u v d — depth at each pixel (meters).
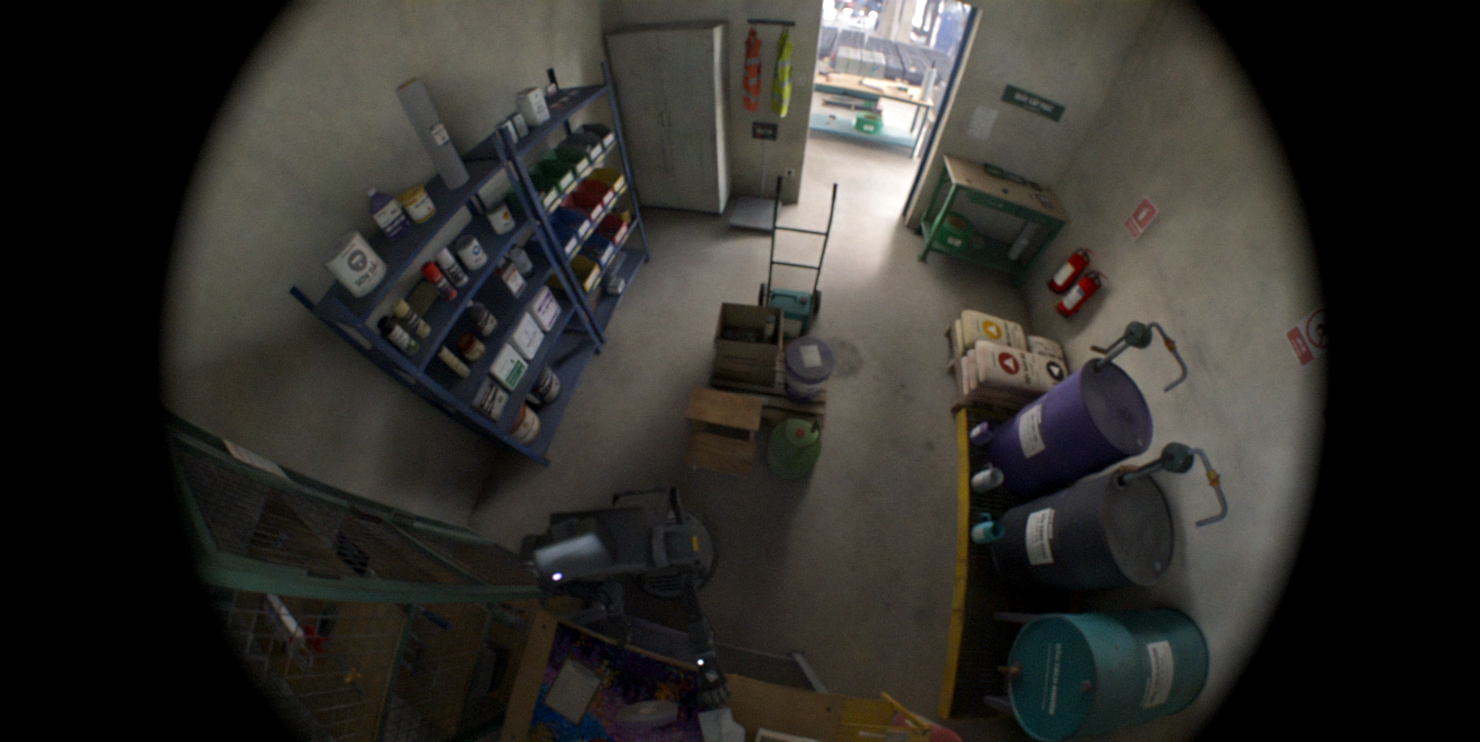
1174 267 1.326
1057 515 1.364
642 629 1.622
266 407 0.753
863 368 2.650
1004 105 2.202
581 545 0.665
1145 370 1.531
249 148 0.491
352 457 1.176
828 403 2.504
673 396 2.533
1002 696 1.349
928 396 2.526
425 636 0.878
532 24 1.511
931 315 2.924
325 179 0.827
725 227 3.487
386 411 1.364
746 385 2.431
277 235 0.700
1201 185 1.061
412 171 1.220
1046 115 2.109
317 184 0.801
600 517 0.886
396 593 0.576
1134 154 1.569
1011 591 1.663
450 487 1.852
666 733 0.911
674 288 3.059
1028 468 1.761
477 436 2.066
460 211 1.584
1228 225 0.920
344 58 0.683
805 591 1.884
